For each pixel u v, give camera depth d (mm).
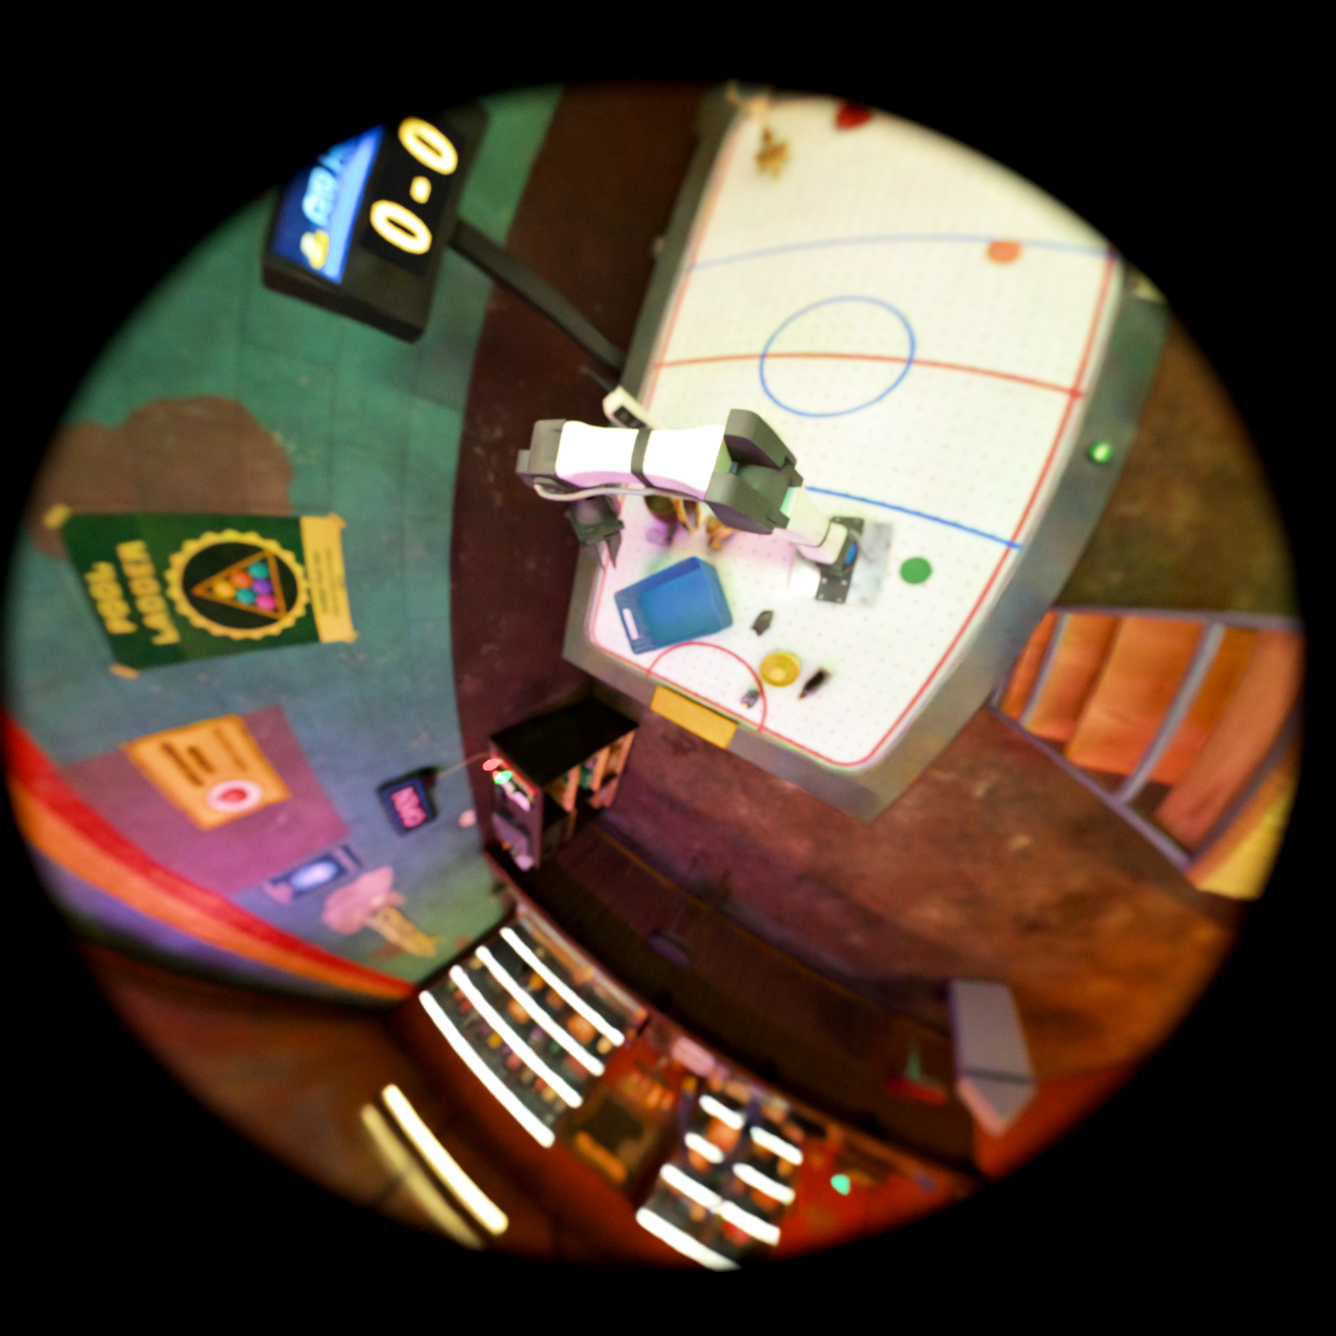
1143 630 345
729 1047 1152
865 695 566
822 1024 1286
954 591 424
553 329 696
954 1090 753
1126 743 397
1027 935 841
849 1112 764
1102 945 596
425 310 260
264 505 434
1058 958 729
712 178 289
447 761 1334
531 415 852
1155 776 349
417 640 964
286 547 515
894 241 233
